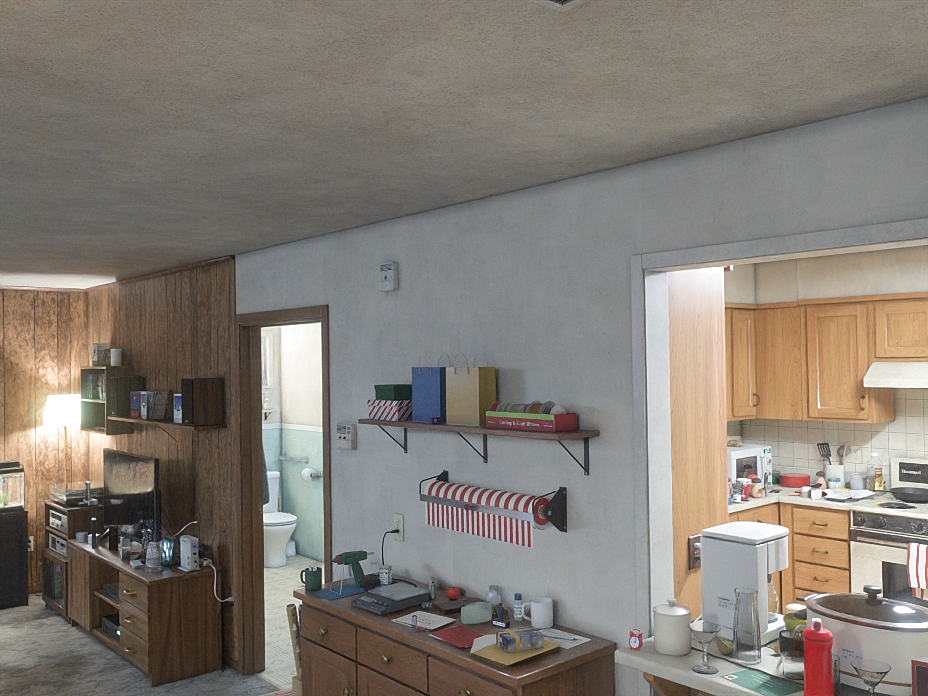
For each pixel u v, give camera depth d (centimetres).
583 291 293.5
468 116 219.6
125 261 518.2
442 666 280.0
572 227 297.3
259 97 201.1
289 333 805.3
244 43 166.9
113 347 654.8
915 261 500.5
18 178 284.0
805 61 182.2
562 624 301.4
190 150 250.2
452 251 346.9
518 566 318.3
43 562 631.6
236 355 493.2
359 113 215.4
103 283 656.7
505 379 323.3
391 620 308.2
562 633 291.2
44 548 677.4
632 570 277.9
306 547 781.4
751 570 258.0
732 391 562.6
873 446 551.4
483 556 333.1
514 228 319.3
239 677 485.6
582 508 294.2
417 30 161.7
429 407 335.7
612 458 284.1
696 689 261.0
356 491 400.9
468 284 339.4
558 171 286.3
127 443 632.2
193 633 488.6
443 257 351.3
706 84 196.7
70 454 691.6
